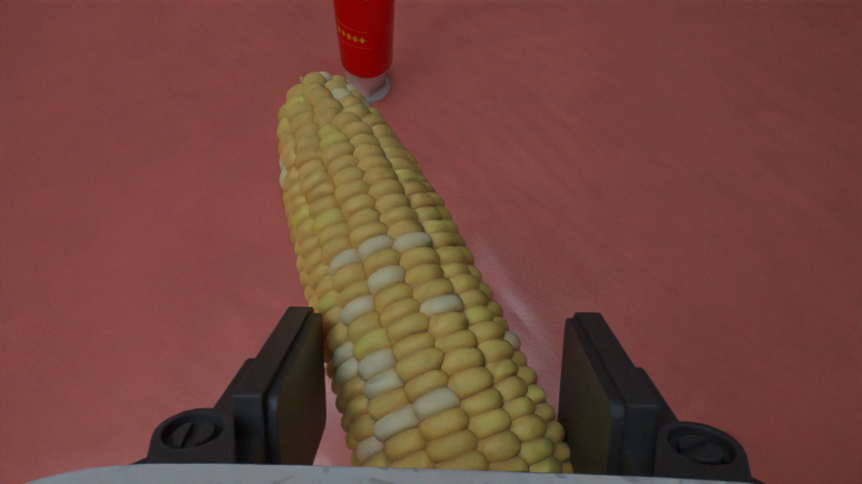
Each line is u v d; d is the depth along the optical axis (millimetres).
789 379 307
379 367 121
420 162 379
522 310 324
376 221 136
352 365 127
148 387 297
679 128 400
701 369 309
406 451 114
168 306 321
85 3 456
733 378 306
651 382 114
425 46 438
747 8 471
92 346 308
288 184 155
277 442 98
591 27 454
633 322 322
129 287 326
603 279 336
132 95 404
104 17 447
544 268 339
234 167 373
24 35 434
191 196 360
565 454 121
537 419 119
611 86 420
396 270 129
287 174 155
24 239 341
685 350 314
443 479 57
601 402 100
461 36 445
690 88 421
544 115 403
